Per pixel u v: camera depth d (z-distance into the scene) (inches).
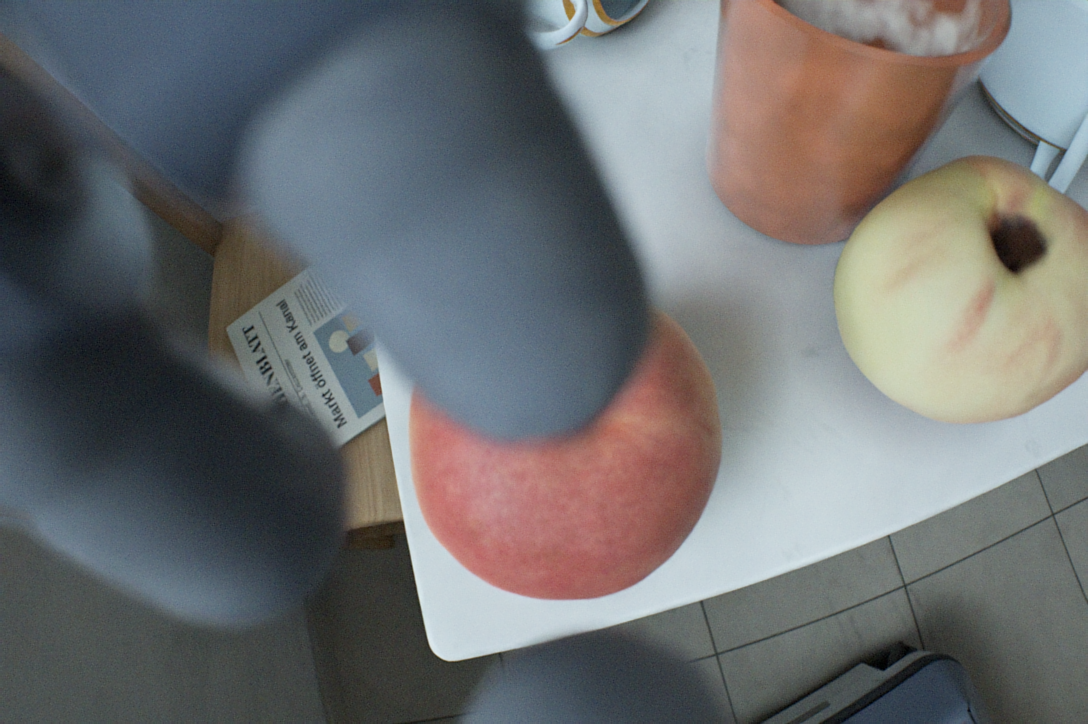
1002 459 6.19
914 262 4.77
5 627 13.66
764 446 6.83
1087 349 4.27
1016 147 7.69
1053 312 4.14
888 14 6.04
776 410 6.95
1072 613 27.18
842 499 6.44
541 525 4.23
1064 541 28.77
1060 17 5.68
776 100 5.42
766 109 5.66
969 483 6.18
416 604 34.63
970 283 4.42
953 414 5.29
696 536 6.59
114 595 18.98
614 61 9.44
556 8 8.28
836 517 6.38
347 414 20.07
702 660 30.92
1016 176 4.51
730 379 7.19
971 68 4.18
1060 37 5.78
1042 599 27.90
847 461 6.58
